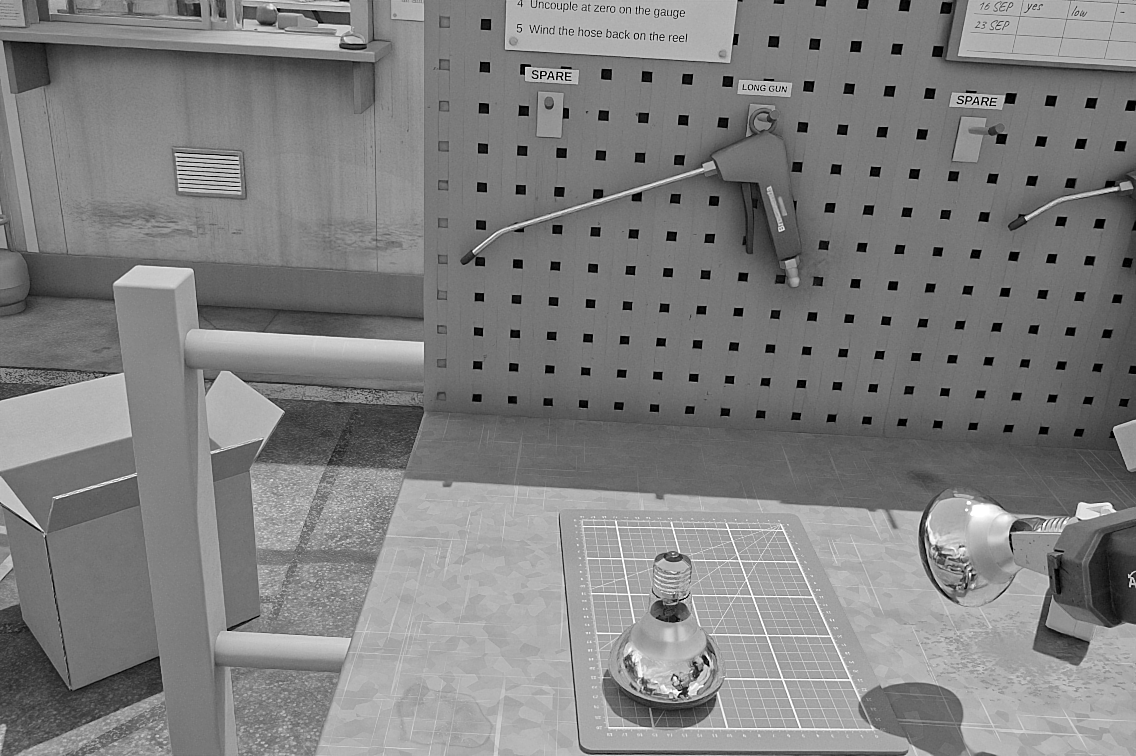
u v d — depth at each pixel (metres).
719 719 0.708
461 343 1.092
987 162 1.006
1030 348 1.083
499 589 0.836
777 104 0.988
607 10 0.954
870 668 0.766
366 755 0.665
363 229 3.658
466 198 1.030
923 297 1.062
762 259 1.049
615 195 1.008
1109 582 0.570
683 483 1.011
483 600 0.822
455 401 1.119
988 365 1.093
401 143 3.534
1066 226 1.030
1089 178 1.011
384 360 1.222
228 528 2.034
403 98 3.474
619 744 0.682
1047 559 0.582
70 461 2.052
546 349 1.093
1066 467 1.087
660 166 1.013
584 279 1.061
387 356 1.221
